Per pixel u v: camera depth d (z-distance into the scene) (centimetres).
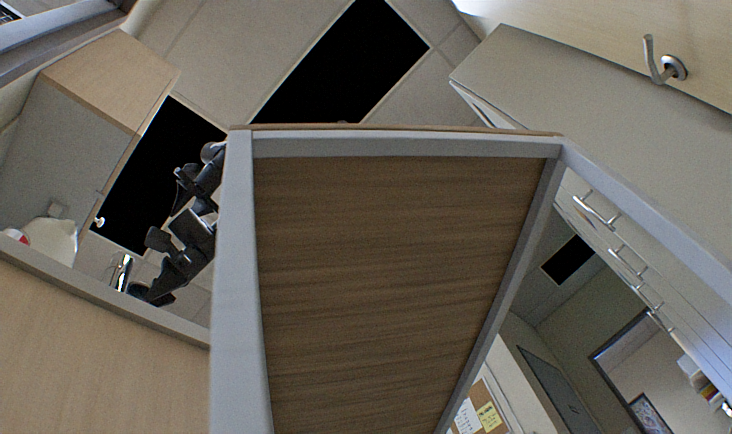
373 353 67.8
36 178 91.3
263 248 49.8
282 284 53.9
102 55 107.4
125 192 241.3
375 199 49.8
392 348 68.3
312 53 224.5
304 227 49.6
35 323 41.9
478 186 52.7
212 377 16.8
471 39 242.0
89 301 51.0
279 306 56.1
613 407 344.2
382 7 218.2
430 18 228.6
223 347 18.3
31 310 42.6
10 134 80.3
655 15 60.5
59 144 88.7
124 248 263.1
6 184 89.3
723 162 61.2
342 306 59.2
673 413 511.6
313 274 54.2
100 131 90.4
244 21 204.8
